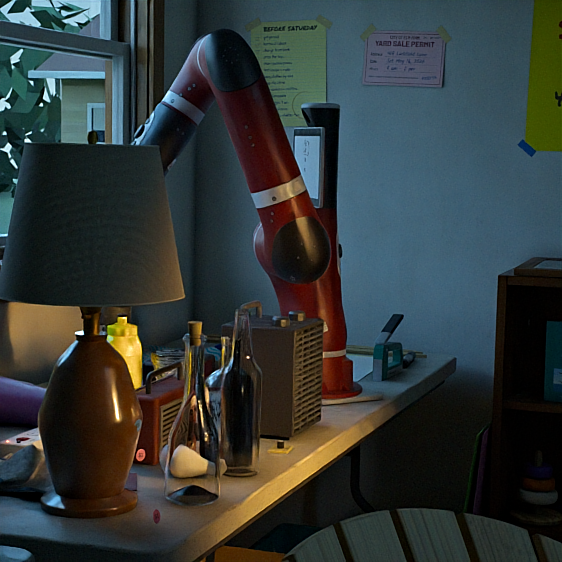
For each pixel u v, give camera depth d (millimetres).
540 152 3378
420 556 1352
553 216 3382
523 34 3366
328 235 2779
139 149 1847
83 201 1808
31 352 2922
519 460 3452
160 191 1881
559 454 3415
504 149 3409
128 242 1822
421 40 3455
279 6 3580
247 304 2463
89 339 1915
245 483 2103
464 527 1403
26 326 2895
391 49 3484
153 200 1860
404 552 1359
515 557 1403
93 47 3206
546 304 3390
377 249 3550
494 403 3151
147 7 3369
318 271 2594
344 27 3524
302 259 2568
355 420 2599
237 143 2540
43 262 1812
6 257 1870
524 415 3436
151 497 2011
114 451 1900
